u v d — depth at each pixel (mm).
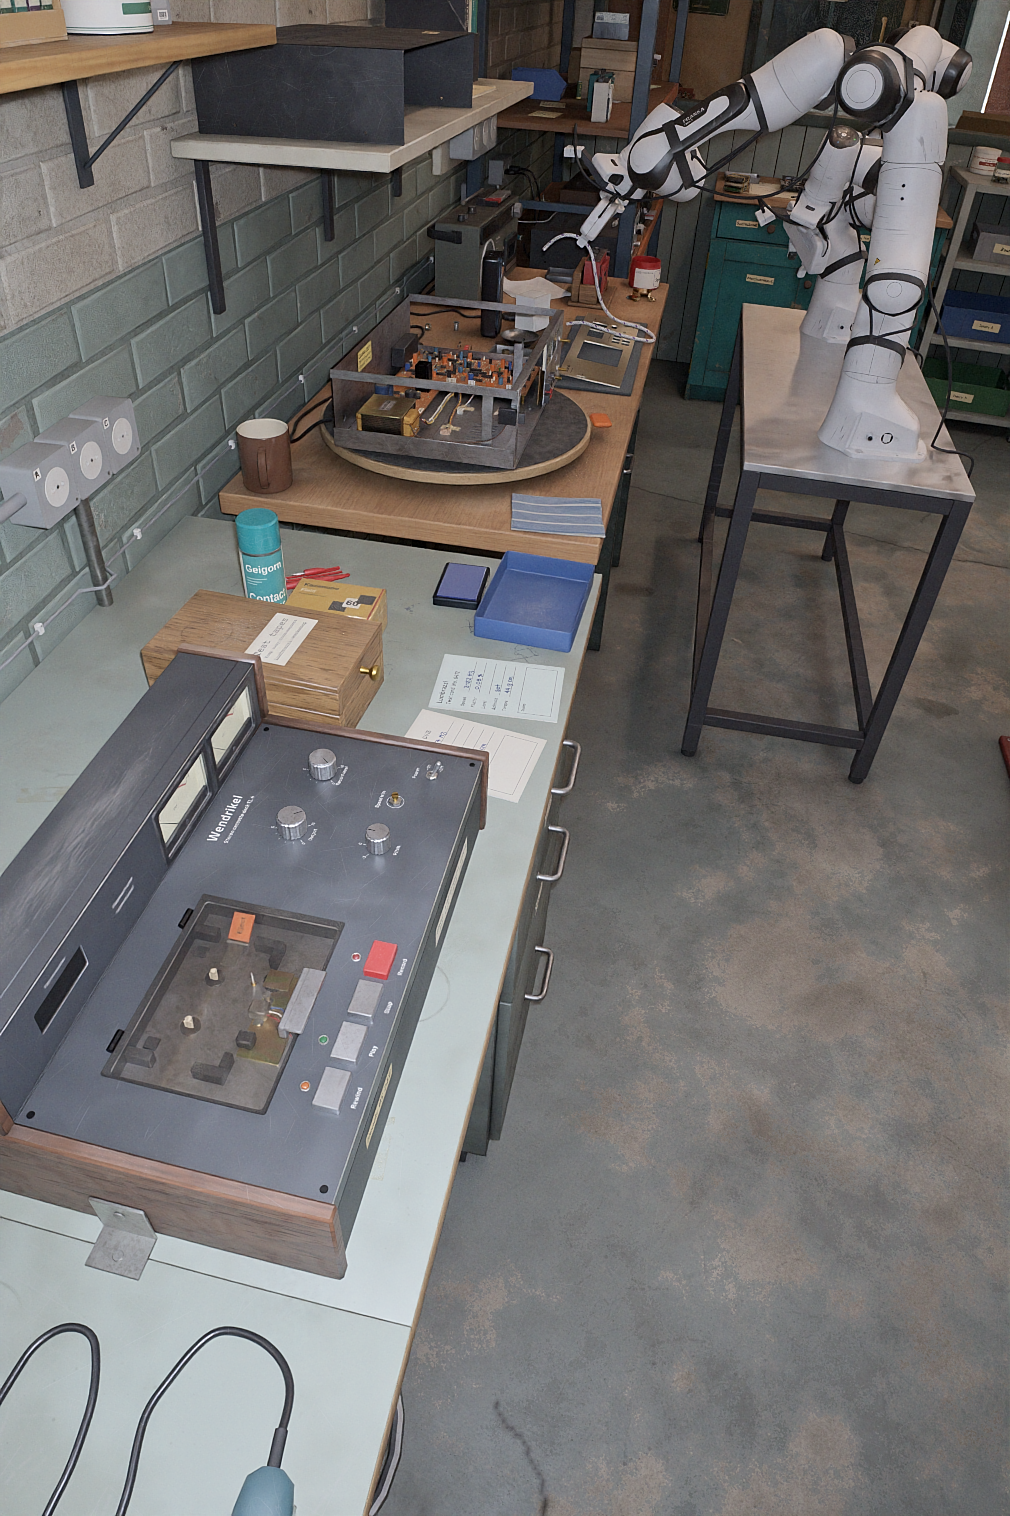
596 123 2457
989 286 4059
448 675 1135
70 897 643
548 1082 1668
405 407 1478
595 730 2409
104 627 1179
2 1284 606
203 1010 680
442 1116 717
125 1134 590
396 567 1320
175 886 745
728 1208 1511
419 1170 684
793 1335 1368
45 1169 598
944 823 2213
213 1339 591
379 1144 685
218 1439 549
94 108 1031
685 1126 1616
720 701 2526
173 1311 602
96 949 663
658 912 1972
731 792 2260
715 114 1659
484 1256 1438
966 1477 1231
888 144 1600
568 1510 1193
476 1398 1290
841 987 1849
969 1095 1680
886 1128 1626
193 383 1372
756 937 1934
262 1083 640
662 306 2344
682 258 4253
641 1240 1467
